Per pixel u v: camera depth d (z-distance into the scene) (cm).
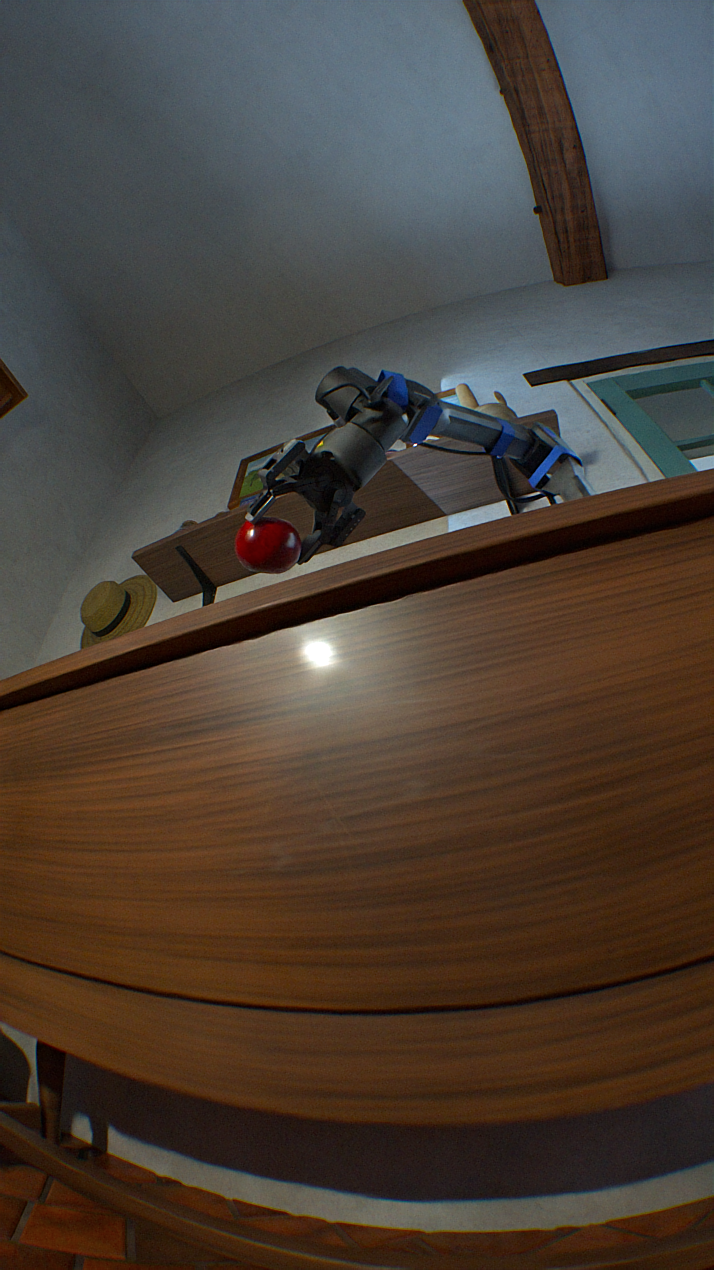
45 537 182.2
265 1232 25.5
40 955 36.3
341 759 35.3
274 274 216.9
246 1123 56.6
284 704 38.8
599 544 35.2
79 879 38.4
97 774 42.6
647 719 29.0
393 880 30.4
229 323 239.0
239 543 54.5
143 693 44.6
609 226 188.5
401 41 108.5
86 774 43.1
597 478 116.8
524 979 24.8
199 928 33.0
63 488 196.7
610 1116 42.6
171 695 43.2
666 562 32.7
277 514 124.9
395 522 128.6
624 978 22.8
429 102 137.4
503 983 25.1
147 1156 53.5
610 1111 43.1
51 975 35.8
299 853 33.2
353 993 27.7
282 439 191.3
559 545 35.8
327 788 34.7
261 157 159.1
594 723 30.2
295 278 220.3
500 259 213.3
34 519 177.0
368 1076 24.5
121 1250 23.5
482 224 195.8
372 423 54.6
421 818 31.6
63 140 126.5
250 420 218.5
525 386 155.1
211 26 92.5
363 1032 26.7
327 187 176.8
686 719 28.0
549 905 26.4
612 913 24.8
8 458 164.6
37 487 180.4
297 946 30.3
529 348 173.0
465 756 32.4
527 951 25.6
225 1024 29.4
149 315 225.7
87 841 39.9
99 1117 60.3
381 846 31.6
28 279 172.8
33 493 177.8
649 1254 13.5
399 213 191.2
